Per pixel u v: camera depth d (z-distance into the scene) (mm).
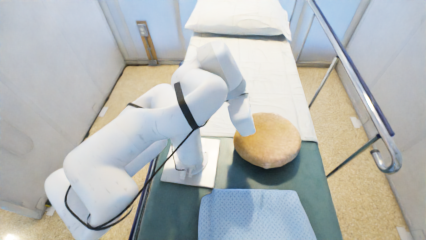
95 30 1813
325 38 1929
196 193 674
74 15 1548
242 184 687
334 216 612
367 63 1655
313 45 2000
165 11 1853
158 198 668
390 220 1223
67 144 1546
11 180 1118
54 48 1383
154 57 2274
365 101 594
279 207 592
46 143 1355
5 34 1050
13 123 1123
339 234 581
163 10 1847
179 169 674
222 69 419
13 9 1082
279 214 589
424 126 1128
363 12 1697
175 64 2336
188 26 1263
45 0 1280
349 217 1249
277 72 1049
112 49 2101
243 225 582
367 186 1366
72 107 1585
